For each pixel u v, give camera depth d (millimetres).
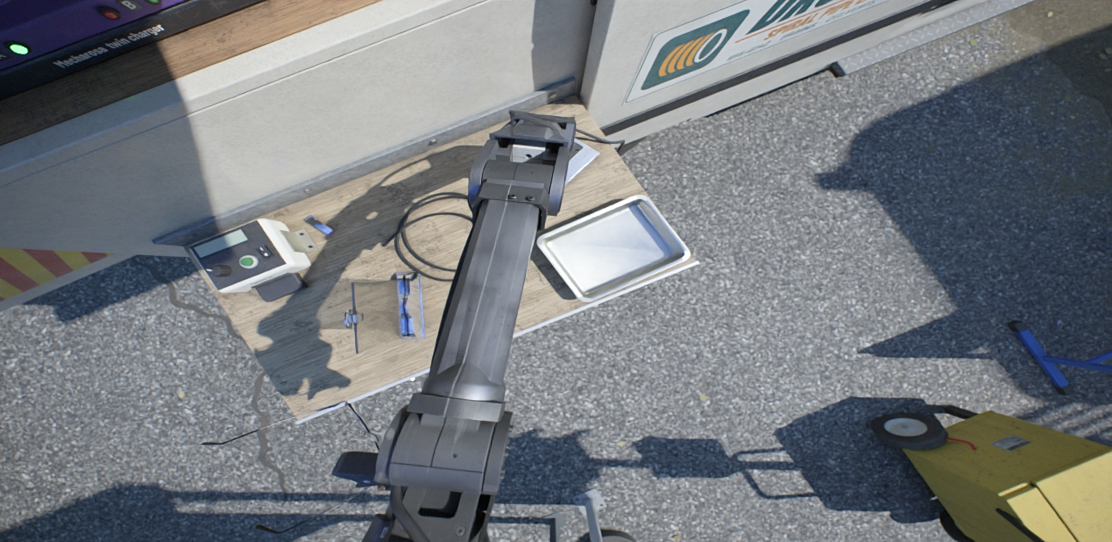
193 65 395
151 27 377
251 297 693
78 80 394
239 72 395
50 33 348
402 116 578
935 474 1324
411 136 648
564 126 535
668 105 879
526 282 695
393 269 696
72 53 372
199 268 695
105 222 547
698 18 552
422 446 204
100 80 394
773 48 797
